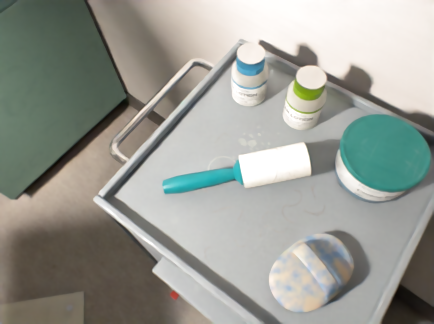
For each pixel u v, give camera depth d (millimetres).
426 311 1149
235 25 755
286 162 515
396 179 481
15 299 1288
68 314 1243
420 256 939
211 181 538
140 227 524
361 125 524
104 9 1118
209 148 598
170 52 1036
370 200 526
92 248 1361
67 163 1540
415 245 490
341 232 521
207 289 479
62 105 1293
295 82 544
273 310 477
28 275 1326
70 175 1512
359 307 473
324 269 446
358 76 634
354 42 587
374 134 515
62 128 1357
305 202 545
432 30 488
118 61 1367
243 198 553
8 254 1367
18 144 1232
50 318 1240
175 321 1227
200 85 639
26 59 1078
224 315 501
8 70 1051
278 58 659
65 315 1242
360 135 516
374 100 650
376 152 502
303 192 553
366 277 490
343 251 484
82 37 1198
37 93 1178
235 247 519
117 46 1266
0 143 1171
